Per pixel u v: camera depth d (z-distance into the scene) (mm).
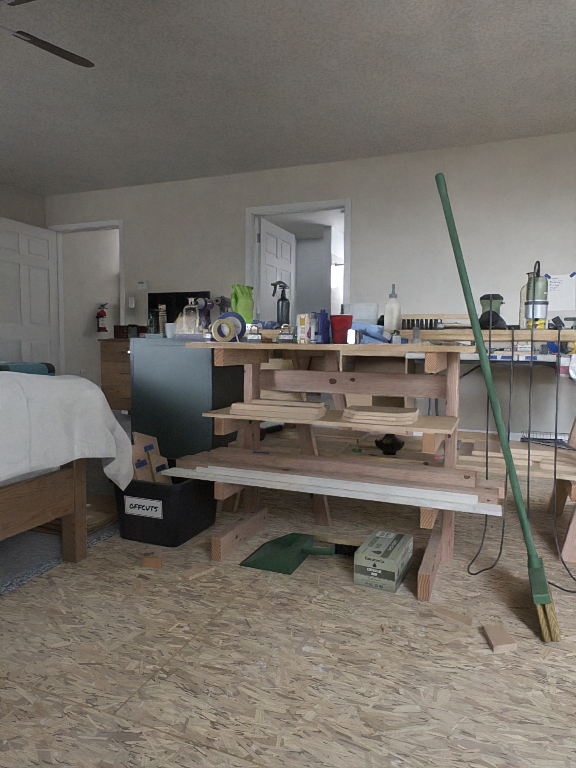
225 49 2949
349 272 4736
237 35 2814
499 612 1582
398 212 4554
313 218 6893
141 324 5632
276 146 4385
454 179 4368
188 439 2695
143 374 2772
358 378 2083
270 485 1851
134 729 1091
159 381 2738
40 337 5826
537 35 2792
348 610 1576
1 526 1604
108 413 1926
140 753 1028
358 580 1743
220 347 1852
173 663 1313
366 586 1732
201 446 2669
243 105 3637
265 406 1848
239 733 1082
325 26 2726
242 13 2628
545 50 2932
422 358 3801
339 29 2751
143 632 1450
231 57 3030
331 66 3115
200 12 2624
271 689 1219
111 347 5224
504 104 3585
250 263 5095
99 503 2486
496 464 2132
